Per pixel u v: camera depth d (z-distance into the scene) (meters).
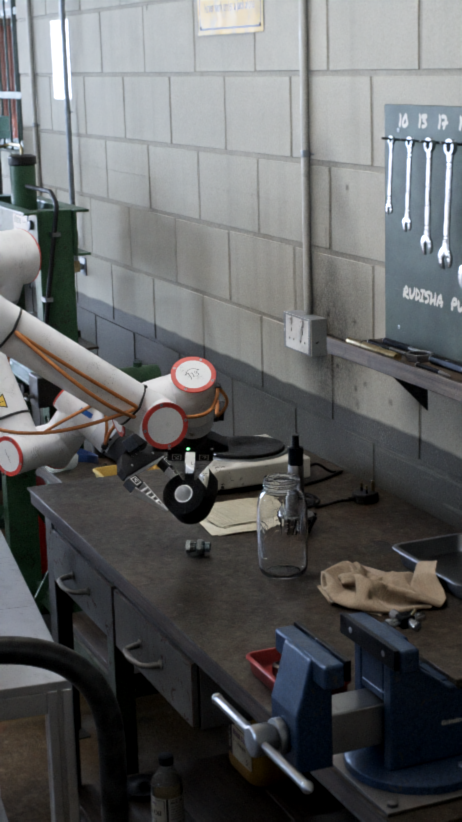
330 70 3.288
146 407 2.438
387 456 3.246
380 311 3.196
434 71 2.887
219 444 2.722
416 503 3.150
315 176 3.410
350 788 1.952
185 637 2.504
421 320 2.964
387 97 3.062
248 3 3.631
